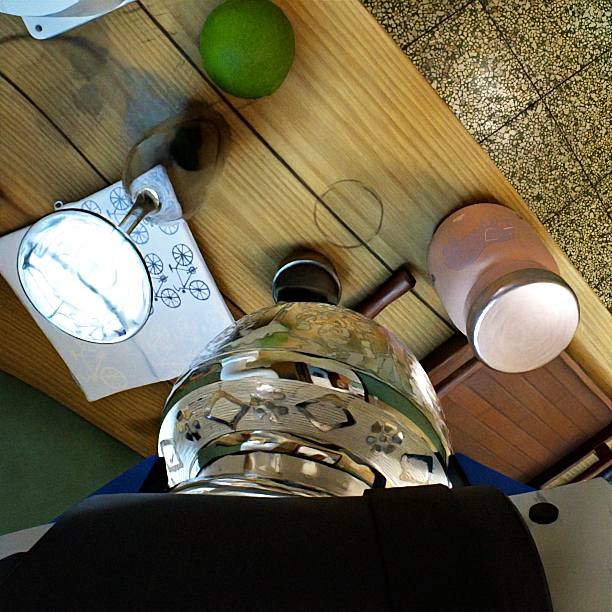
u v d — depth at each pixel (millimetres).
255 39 287
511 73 1241
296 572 53
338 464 133
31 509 331
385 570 55
